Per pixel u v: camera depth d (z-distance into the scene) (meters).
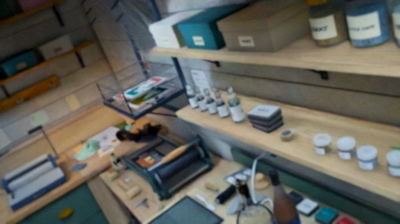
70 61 2.850
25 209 2.225
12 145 2.752
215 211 1.588
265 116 1.186
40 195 2.303
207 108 1.539
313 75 1.137
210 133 2.023
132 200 1.974
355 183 0.879
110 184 2.218
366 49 0.743
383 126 0.994
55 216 2.336
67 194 2.348
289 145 1.093
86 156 2.610
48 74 2.786
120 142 2.635
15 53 2.647
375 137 0.983
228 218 1.519
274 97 1.364
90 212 2.451
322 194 1.386
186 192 1.865
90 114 2.906
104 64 2.987
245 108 1.430
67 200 2.356
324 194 1.376
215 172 1.935
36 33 2.692
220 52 1.108
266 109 1.219
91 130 2.934
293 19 0.937
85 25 2.869
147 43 1.972
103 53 2.967
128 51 2.464
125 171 2.301
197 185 1.886
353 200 1.270
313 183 1.420
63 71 2.837
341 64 0.732
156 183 1.894
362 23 0.723
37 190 2.288
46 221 2.313
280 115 1.203
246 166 1.809
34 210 2.238
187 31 1.233
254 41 0.969
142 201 1.917
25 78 2.711
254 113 1.224
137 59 2.397
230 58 1.055
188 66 1.828
